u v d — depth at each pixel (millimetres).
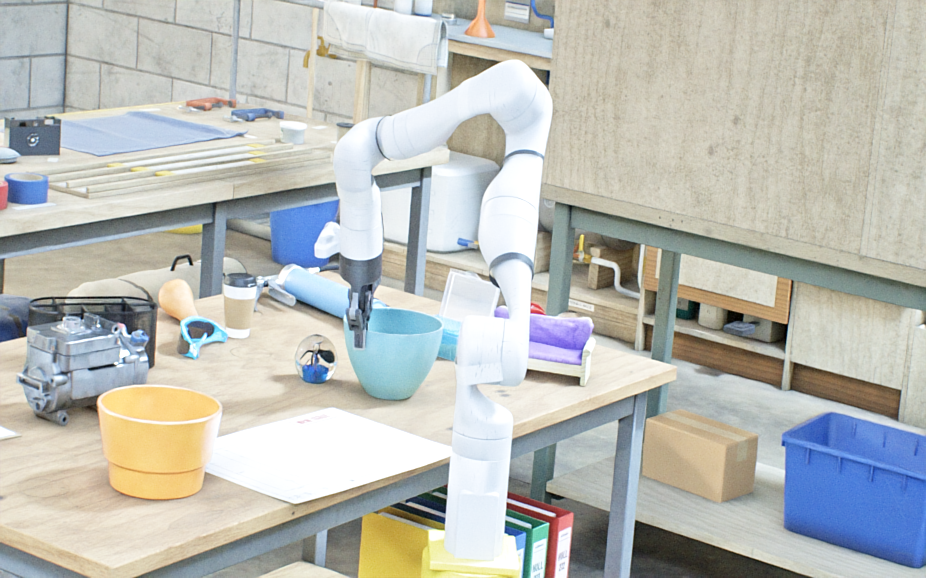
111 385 3566
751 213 5078
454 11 8704
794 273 5079
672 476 5618
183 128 6253
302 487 3338
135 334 3603
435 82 8800
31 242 5072
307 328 4257
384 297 4560
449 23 8410
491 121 8662
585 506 6067
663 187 5207
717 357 7623
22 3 9810
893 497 5190
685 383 7413
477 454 3253
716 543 5282
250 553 3280
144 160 5631
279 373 3934
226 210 5625
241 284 4102
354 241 3667
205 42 9580
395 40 6371
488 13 8610
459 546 3280
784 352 7439
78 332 3524
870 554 5253
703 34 5096
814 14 4926
